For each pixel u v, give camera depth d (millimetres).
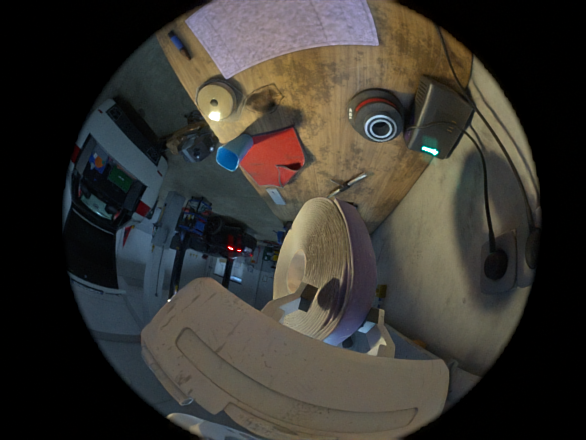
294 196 656
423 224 340
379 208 603
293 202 714
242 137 332
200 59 119
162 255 2857
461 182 177
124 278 3287
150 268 2456
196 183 2619
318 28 83
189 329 53
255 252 10074
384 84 163
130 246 4013
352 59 135
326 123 291
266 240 7248
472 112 82
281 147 389
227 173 2156
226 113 265
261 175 538
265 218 3985
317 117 280
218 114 266
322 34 95
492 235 67
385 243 656
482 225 118
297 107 262
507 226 56
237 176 2209
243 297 9012
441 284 212
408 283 366
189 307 64
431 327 187
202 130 968
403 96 170
